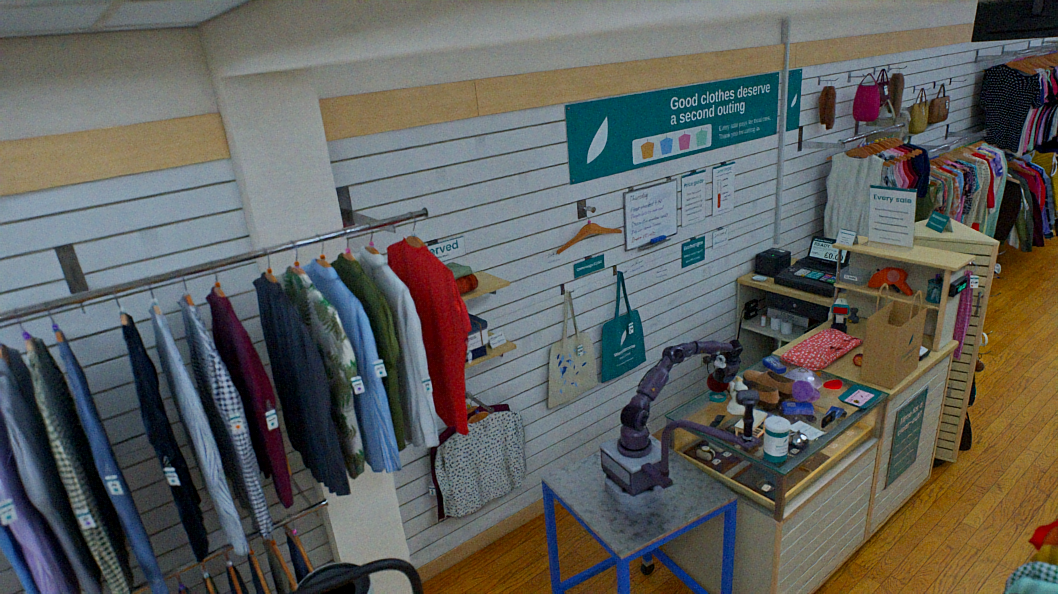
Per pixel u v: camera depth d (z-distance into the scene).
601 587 3.056
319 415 1.907
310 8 1.270
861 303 3.426
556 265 3.198
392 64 2.460
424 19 0.945
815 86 4.190
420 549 3.140
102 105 1.942
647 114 3.312
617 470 2.396
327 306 1.896
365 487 2.698
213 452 1.726
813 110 4.244
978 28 3.607
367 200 2.518
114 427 2.168
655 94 3.312
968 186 4.906
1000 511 3.248
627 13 0.639
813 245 4.033
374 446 2.176
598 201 3.262
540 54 2.854
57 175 1.893
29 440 1.541
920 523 3.229
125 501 1.621
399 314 2.060
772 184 4.161
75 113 1.906
